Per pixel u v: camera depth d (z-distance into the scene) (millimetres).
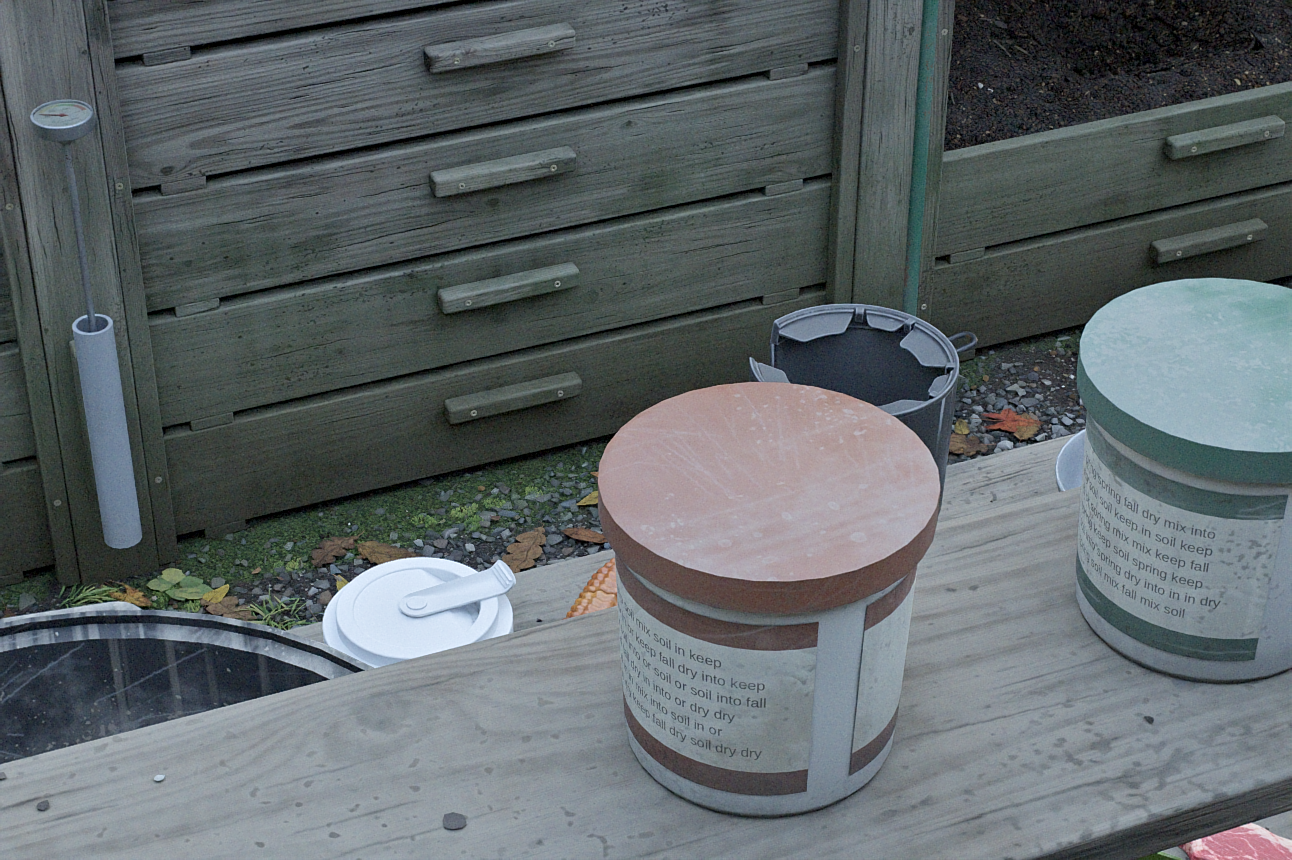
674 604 748
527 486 3057
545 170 2844
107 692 1232
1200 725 827
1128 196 3246
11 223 2616
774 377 1382
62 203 2621
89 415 2688
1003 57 3302
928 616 874
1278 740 821
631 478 763
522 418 3052
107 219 2651
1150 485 807
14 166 2584
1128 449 809
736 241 3036
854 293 3109
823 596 729
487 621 1244
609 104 2882
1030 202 3186
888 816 791
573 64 2814
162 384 2826
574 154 2850
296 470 2961
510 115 2817
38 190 2602
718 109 2923
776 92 2943
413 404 2977
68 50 2533
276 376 2880
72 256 2658
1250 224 3339
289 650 1211
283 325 2847
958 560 900
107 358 2648
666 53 2854
